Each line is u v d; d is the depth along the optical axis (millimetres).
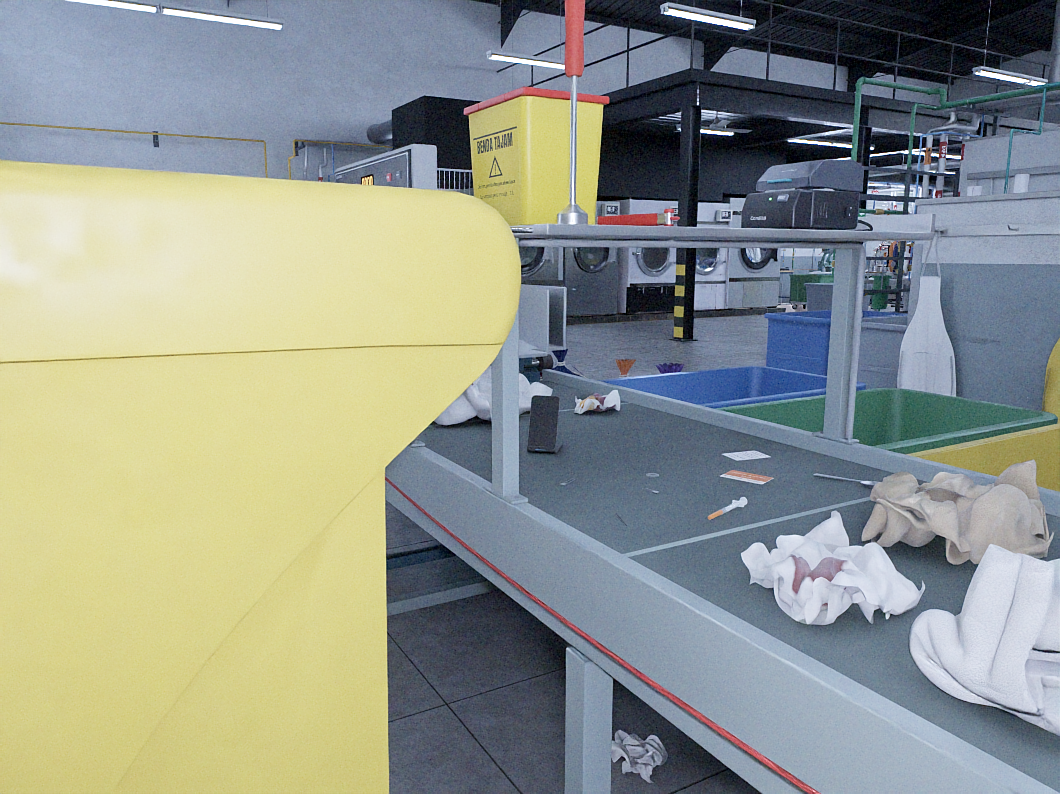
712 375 3027
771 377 3072
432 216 658
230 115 13163
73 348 534
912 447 1856
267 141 13517
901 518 1088
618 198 14770
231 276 581
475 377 721
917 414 2550
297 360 632
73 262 527
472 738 2035
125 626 593
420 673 2353
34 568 556
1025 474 1194
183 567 609
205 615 624
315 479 655
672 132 14581
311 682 700
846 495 1392
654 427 1939
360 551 706
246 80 13204
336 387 652
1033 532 1088
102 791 603
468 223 676
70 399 552
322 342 625
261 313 596
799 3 15412
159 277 556
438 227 662
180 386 588
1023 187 7021
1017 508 1066
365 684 729
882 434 2610
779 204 1359
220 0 12825
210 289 575
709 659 863
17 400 535
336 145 13768
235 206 575
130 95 12399
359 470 674
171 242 556
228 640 655
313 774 715
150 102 12551
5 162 510
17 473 541
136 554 590
